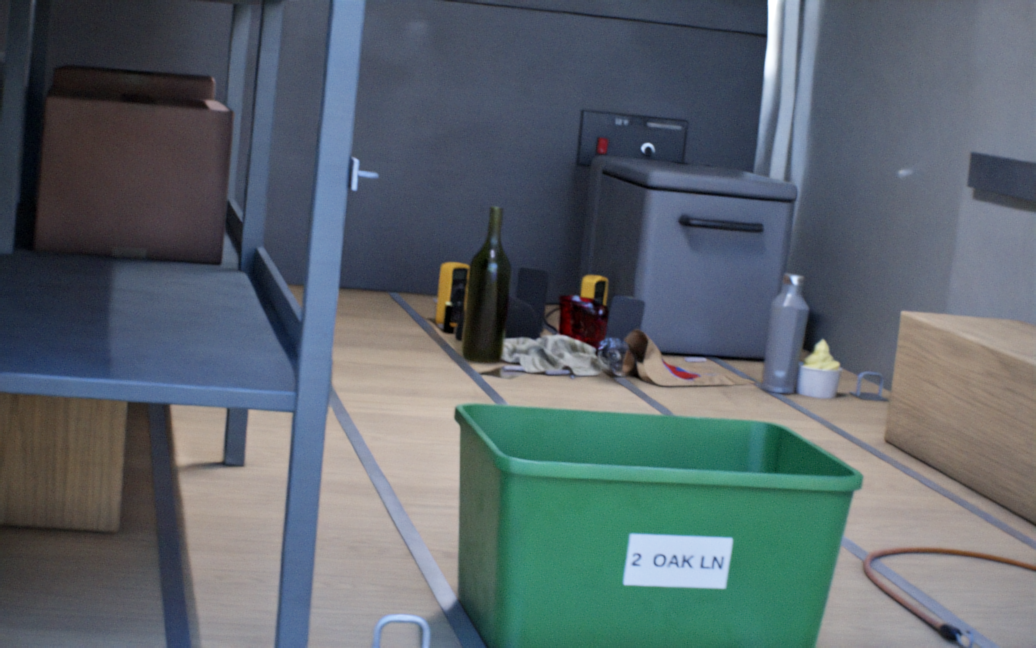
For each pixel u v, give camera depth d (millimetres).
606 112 4785
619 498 1901
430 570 2242
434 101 4705
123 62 4538
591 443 2180
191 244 2659
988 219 3586
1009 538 2704
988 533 2725
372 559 2269
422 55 4681
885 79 4235
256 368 1884
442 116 4715
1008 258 3492
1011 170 3460
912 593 2345
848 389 3945
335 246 1751
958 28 3856
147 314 2158
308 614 1800
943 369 3162
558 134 4780
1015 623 2249
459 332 4053
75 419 2219
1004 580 2456
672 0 4786
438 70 4695
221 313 2224
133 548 2199
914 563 2507
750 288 4172
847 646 2097
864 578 2405
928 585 2397
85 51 4515
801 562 1957
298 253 4695
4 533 2195
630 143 4807
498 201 4776
